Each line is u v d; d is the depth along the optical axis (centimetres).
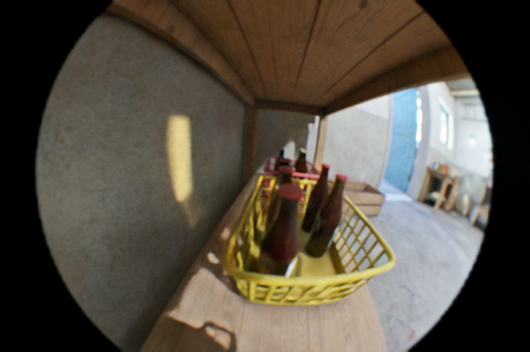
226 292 18.2
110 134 10.0
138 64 10.1
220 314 12.9
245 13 11.5
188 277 19.2
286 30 16.4
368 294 13.9
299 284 10.1
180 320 8.8
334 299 13.9
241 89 52.5
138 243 16.0
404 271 24.1
